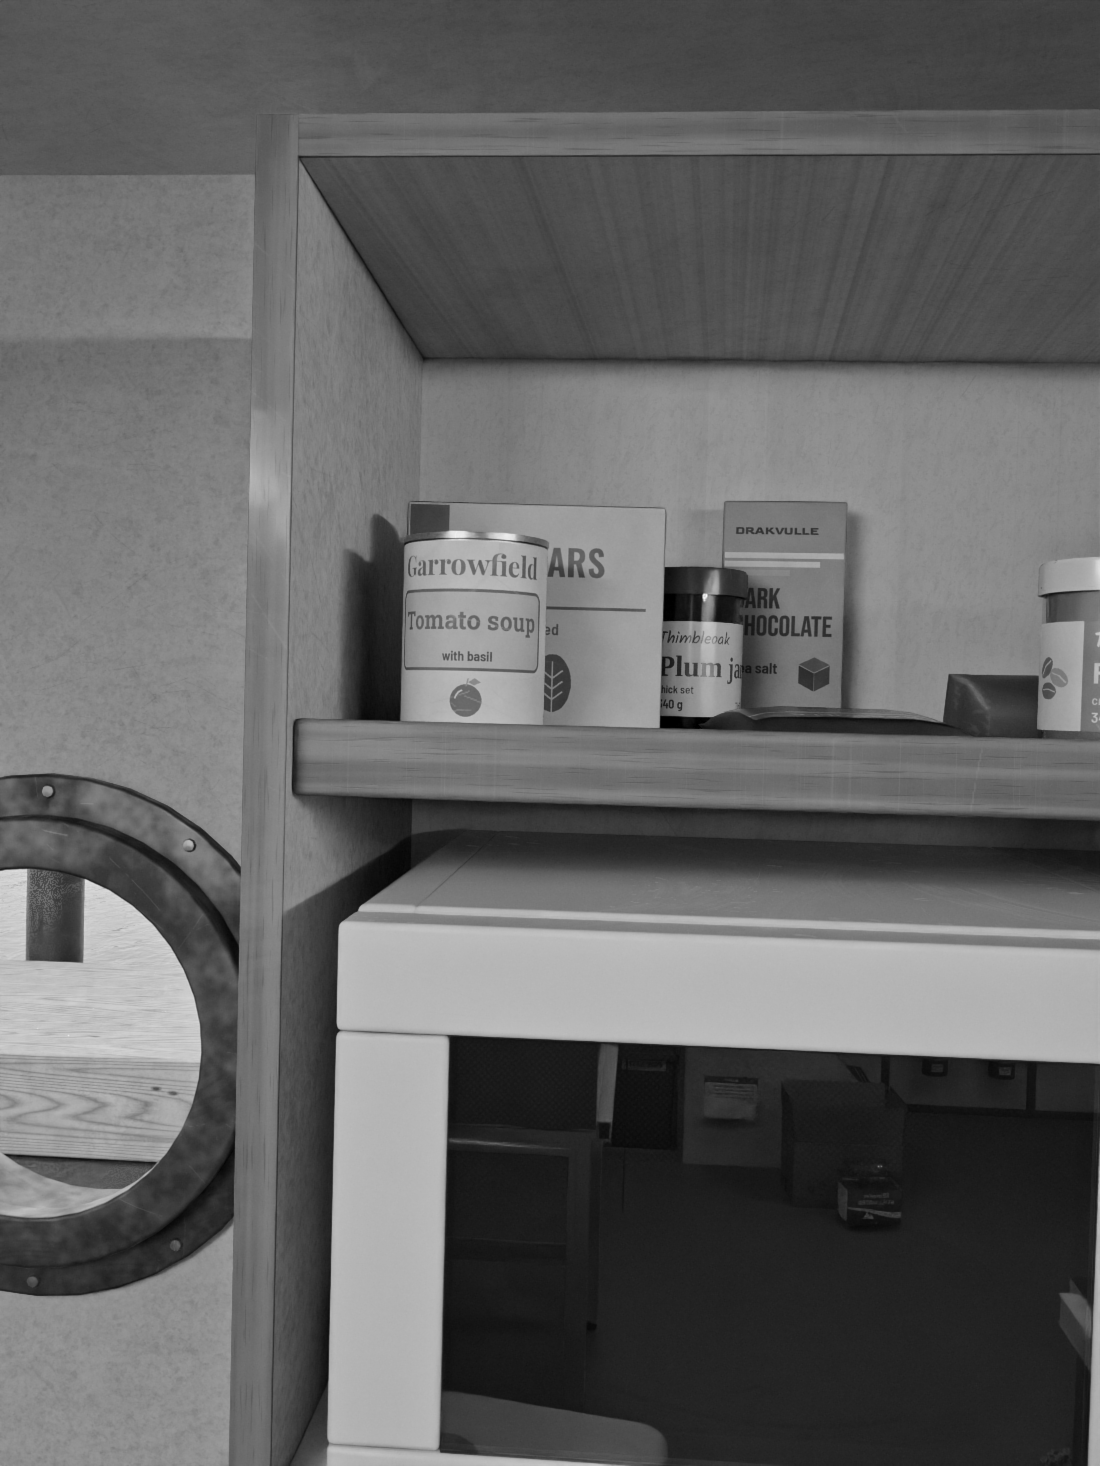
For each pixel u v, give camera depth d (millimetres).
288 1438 597
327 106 786
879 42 694
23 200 904
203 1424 915
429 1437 504
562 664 706
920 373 851
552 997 497
